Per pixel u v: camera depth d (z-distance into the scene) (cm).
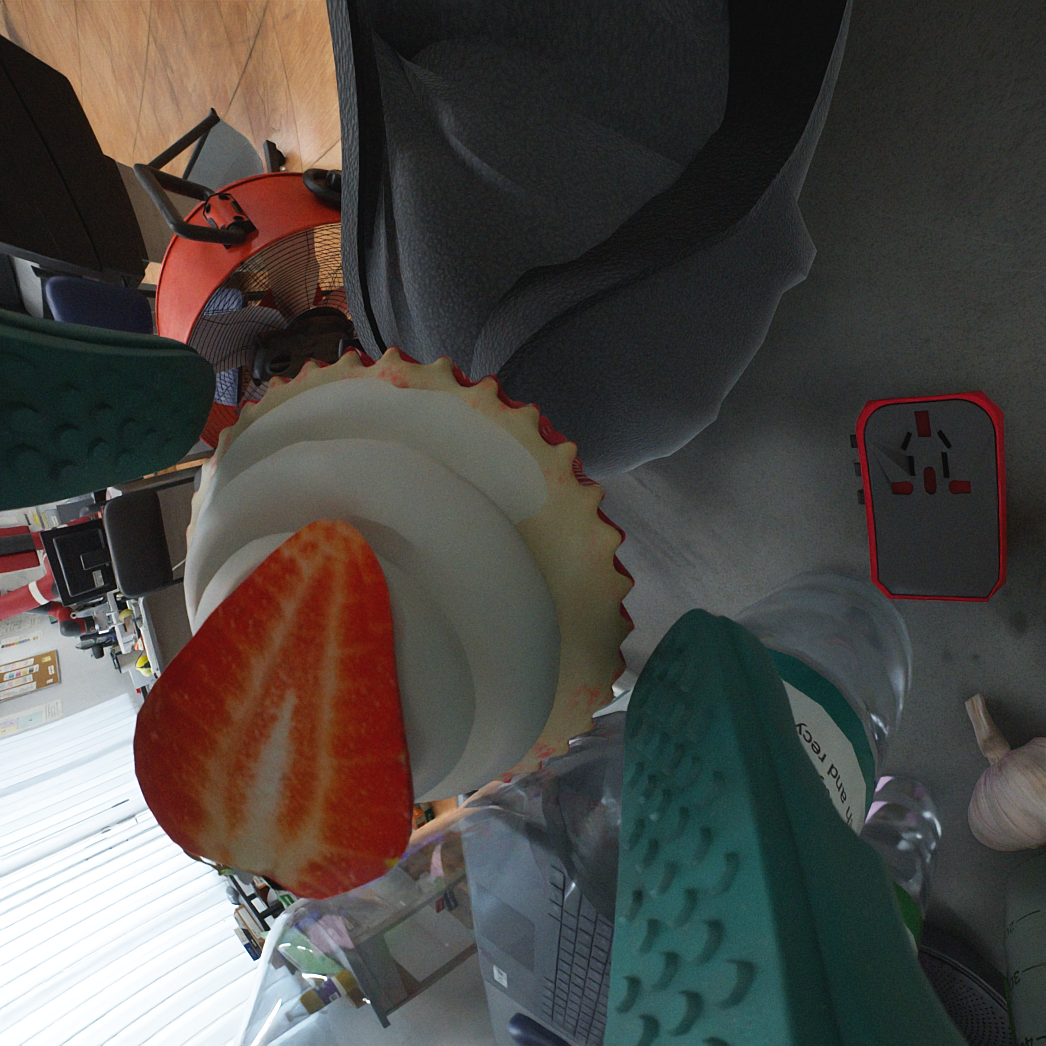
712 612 28.8
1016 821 15.8
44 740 306.3
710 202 12.1
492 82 10.4
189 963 176.4
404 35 10.6
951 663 20.8
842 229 17.5
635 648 33.0
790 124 11.4
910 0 14.9
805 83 11.1
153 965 172.7
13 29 313.8
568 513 6.2
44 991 162.5
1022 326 15.1
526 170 11.1
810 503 23.4
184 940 184.4
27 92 118.9
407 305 13.9
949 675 21.0
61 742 306.4
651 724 5.8
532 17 9.9
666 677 6.0
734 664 5.2
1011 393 15.8
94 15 224.1
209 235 65.5
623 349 15.3
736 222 11.8
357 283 13.4
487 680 5.8
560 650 6.6
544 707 6.4
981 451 13.8
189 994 163.6
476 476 5.9
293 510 5.1
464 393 5.8
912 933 15.9
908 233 16.2
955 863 22.5
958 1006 20.8
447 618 5.5
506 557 5.5
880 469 16.5
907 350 17.8
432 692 5.3
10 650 461.6
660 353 16.0
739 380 23.6
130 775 283.4
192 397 5.9
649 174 12.3
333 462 5.1
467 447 5.7
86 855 219.2
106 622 220.1
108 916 189.8
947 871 22.9
